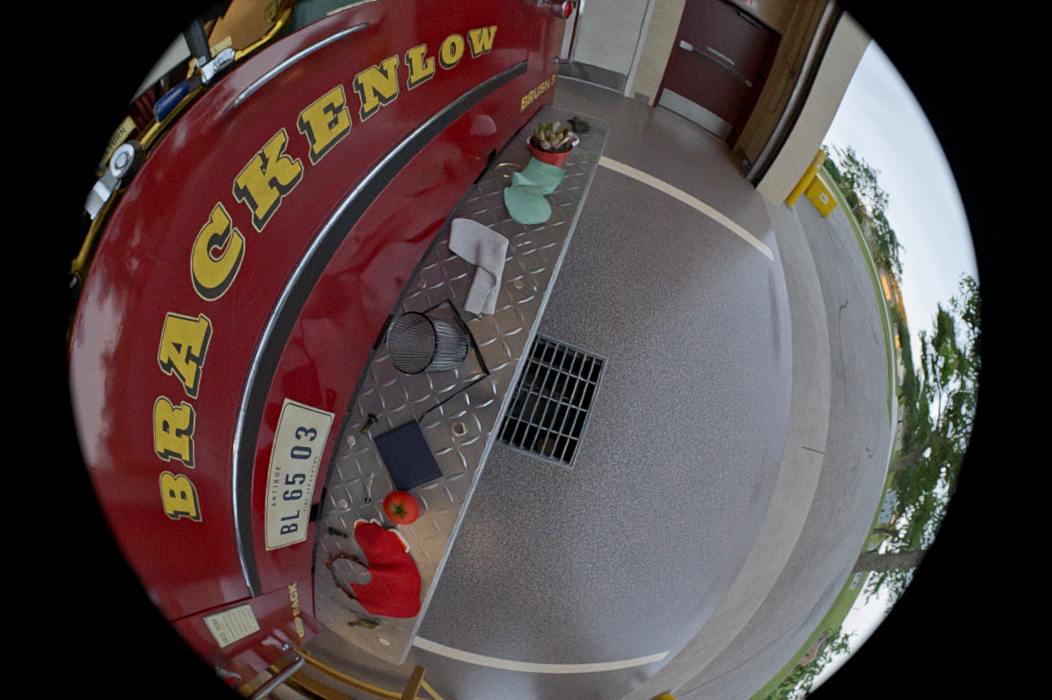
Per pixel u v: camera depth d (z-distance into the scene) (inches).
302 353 11.37
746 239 54.77
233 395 6.60
